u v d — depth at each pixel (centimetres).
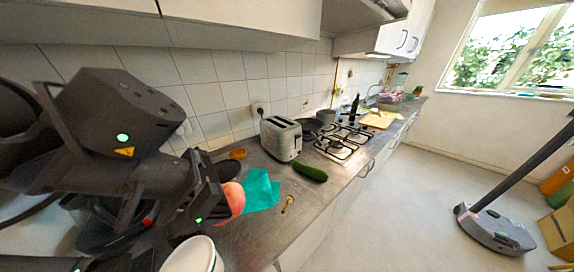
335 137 84.3
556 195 109.5
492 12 127.7
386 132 88.6
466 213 101.2
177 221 15.5
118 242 33.6
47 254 29.2
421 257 88.6
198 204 15.7
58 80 34.1
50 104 8.0
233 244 33.6
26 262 15.3
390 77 197.1
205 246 25.0
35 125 8.6
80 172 10.2
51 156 23.0
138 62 42.3
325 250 96.6
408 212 118.4
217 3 26.5
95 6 18.3
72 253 32.2
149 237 35.6
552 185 116.9
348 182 50.7
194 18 25.3
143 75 44.1
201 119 61.1
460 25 144.1
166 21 25.0
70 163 9.9
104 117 9.4
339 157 64.7
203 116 61.1
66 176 9.7
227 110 67.1
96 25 24.1
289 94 89.4
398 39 96.2
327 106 126.0
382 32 76.0
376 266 86.4
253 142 84.4
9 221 10.8
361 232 106.1
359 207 126.1
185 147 61.3
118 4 19.4
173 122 12.1
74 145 9.0
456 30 147.6
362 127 94.1
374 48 77.6
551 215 92.7
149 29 28.3
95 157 10.9
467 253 87.9
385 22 67.1
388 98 190.1
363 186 120.8
